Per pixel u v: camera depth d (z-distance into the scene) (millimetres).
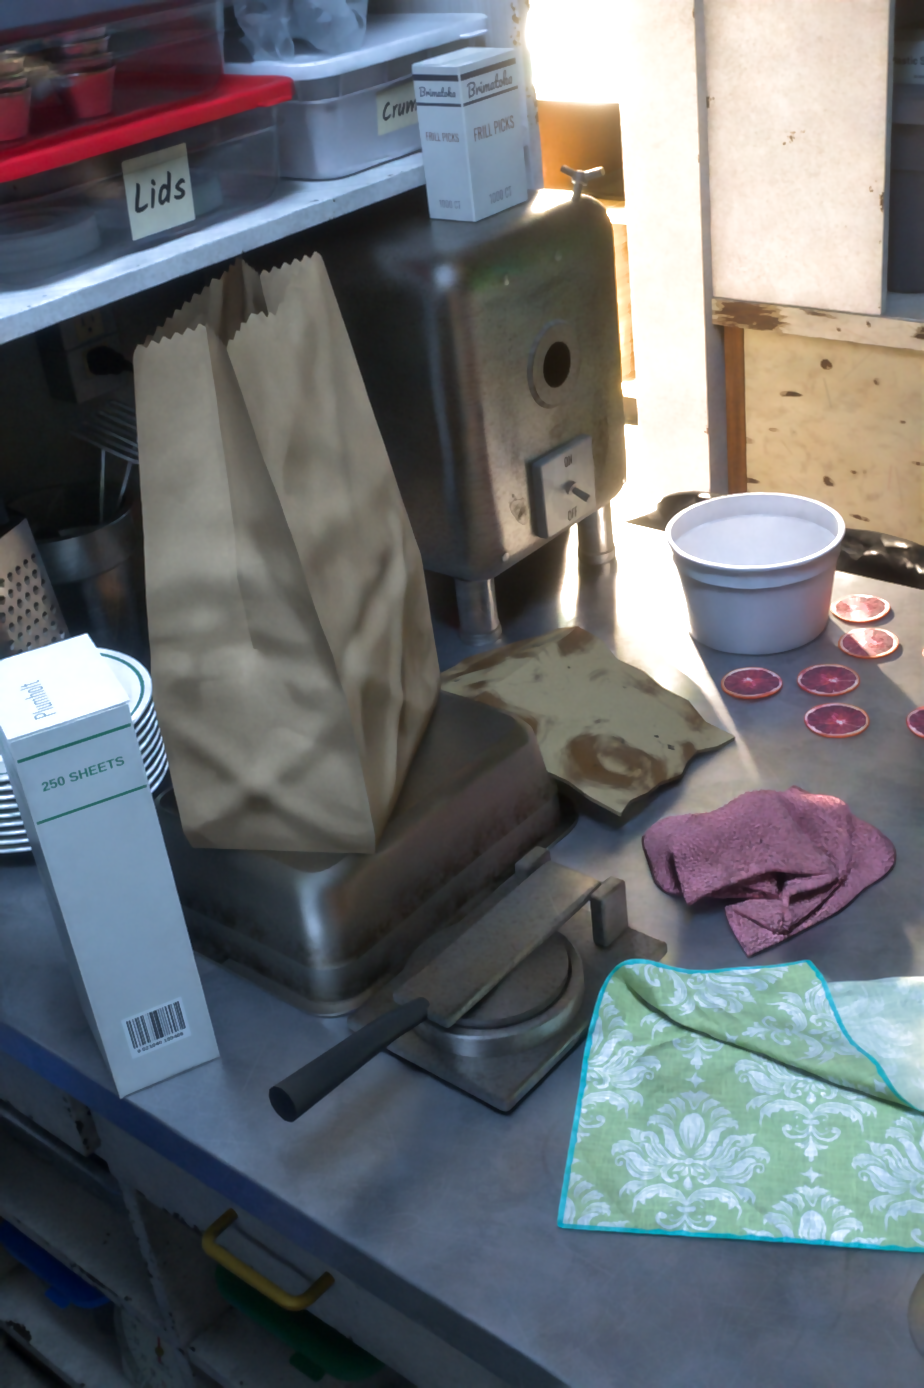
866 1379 838
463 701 1306
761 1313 880
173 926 1043
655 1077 1044
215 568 1052
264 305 1111
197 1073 1099
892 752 1347
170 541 1041
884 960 1121
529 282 1454
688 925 1178
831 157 2355
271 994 1160
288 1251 1107
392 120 1486
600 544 1715
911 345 2407
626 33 2453
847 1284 891
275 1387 1369
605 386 1594
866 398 2522
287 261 1496
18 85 1210
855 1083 1005
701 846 1178
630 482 3930
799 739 1381
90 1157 1628
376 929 1153
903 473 2542
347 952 1135
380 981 1161
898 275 2491
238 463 1019
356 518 1127
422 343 1421
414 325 1417
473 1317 899
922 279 2479
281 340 1040
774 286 2521
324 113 1423
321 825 1124
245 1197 1027
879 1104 1002
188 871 1201
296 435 1040
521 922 1109
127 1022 1060
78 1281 1704
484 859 1236
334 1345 1277
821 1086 1021
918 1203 932
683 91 2436
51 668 1005
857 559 1943
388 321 1436
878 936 1144
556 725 1361
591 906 1129
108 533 1531
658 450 2801
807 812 1204
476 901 1231
